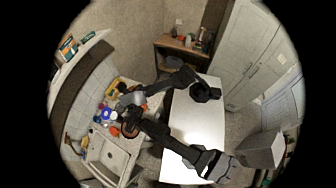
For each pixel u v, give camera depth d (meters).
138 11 0.579
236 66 0.836
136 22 0.663
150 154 1.251
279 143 0.557
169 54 1.729
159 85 0.418
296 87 0.593
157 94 0.756
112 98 0.660
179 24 1.111
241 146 1.221
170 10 0.922
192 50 1.085
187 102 0.769
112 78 0.729
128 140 0.573
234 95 1.234
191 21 1.010
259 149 0.743
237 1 0.284
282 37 0.249
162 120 1.456
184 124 0.686
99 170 0.434
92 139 0.514
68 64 0.187
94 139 0.537
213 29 1.000
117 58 0.697
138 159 1.185
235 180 1.012
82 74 0.392
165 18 1.066
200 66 1.722
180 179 0.492
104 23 0.360
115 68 0.719
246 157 1.009
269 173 0.651
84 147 0.431
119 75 0.814
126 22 0.552
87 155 0.431
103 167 0.525
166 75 1.940
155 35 1.130
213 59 0.903
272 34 0.318
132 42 0.786
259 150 0.743
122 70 0.840
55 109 0.188
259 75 0.750
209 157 0.221
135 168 0.954
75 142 0.363
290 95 0.769
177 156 0.576
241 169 1.116
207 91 0.734
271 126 1.189
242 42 0.584
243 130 1.494
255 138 1.065
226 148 1.339
